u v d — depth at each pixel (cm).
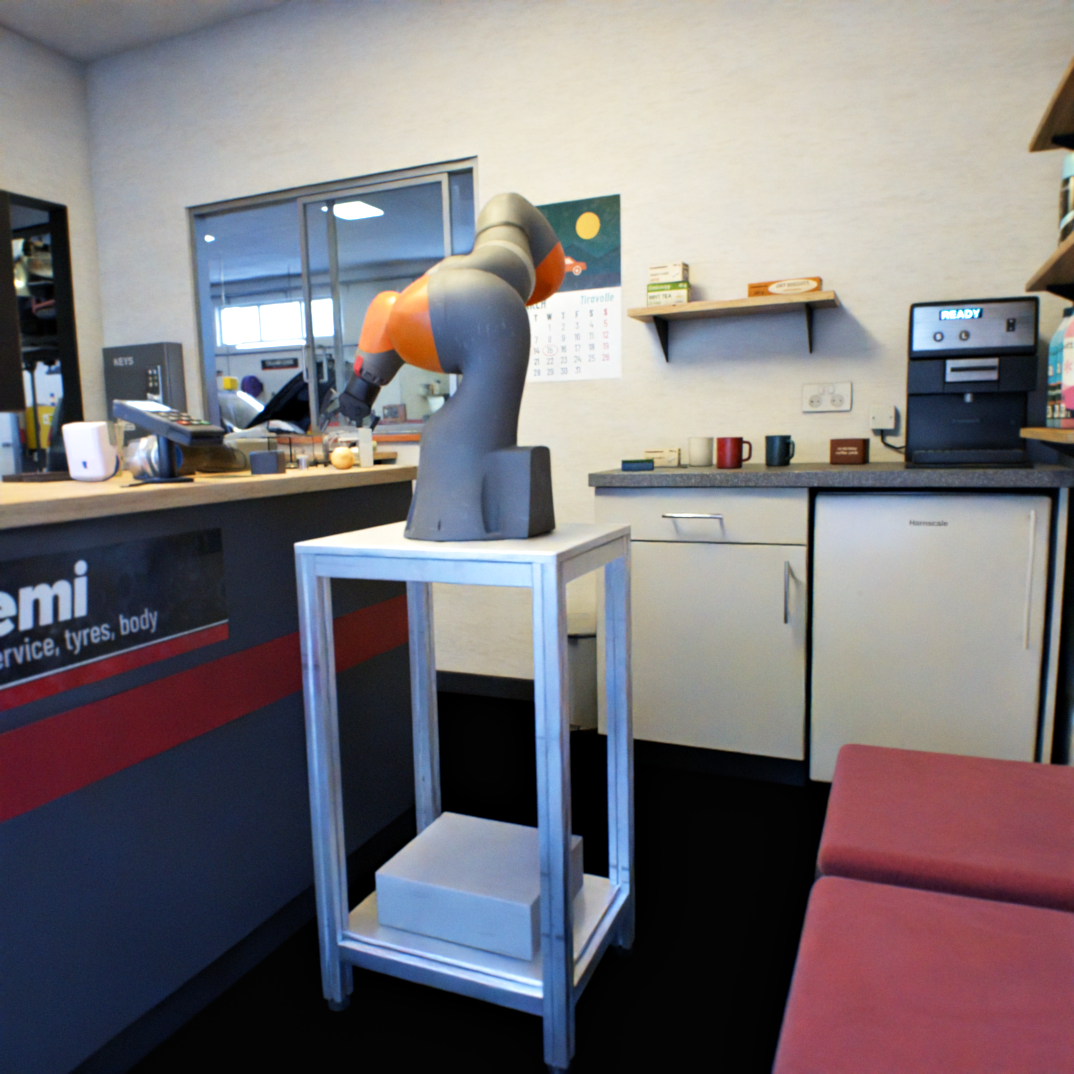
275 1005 153.9
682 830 217.5
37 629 118.0
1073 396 164.3
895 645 221.6
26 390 1454.5
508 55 293.7
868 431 263.6
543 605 124.8
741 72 264.1
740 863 200.4
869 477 215.3
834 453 251.0
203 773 147.8
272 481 157.2
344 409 201.6
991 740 215.1
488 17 294.7
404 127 313.4
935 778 136.9
